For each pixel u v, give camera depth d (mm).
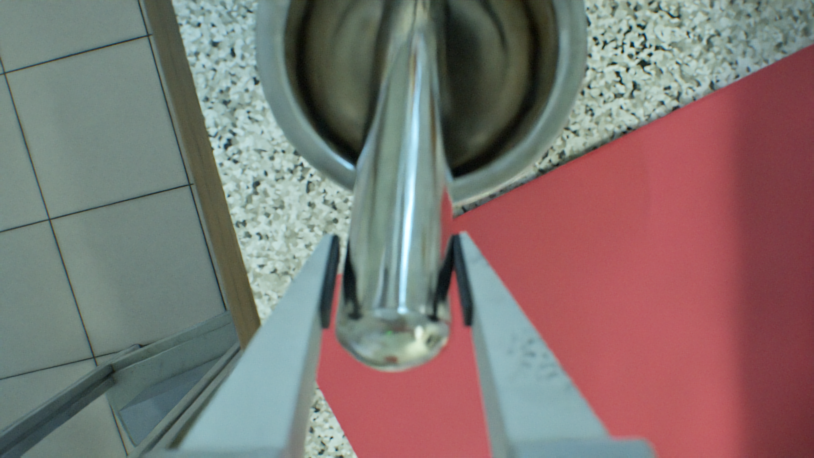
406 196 140
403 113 153
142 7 1091
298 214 260
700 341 271
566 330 268
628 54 255
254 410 90
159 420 943
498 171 174
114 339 1177
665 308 268
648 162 258
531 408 91
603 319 267
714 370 273
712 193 261
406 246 133
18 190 1129
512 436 86
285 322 112
